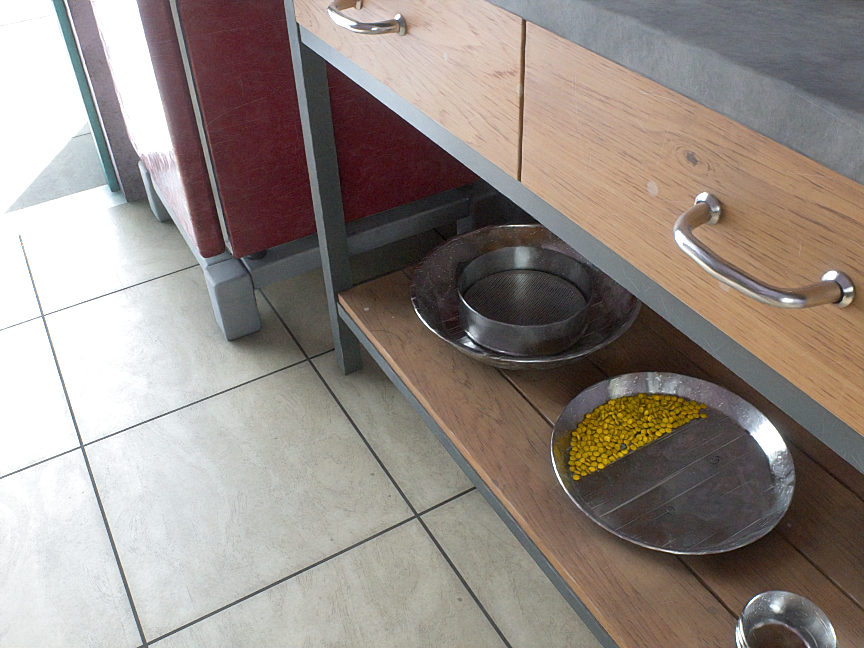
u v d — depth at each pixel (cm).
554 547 90.3
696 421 104.3
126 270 167.1
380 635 101.8
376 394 135.9
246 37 119.6
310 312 153.9
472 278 125.9
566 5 47.6
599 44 46.2
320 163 114.2
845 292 41.3
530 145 63.7
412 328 121.1
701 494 95.1
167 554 112.3
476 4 63.4
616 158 54.9
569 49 55.2
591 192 58.7
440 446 126.4
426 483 120.8
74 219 184.1
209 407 134.9
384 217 154.8
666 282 54.7
